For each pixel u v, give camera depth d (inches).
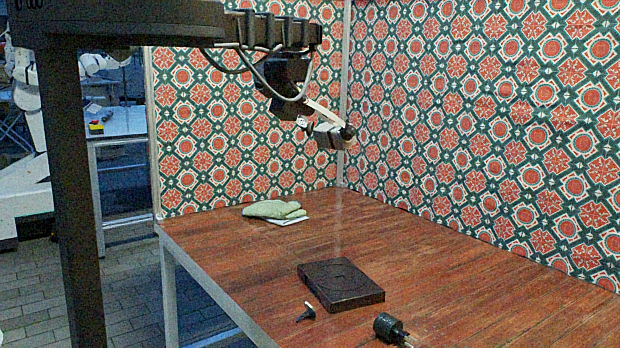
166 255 55.98
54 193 22.25
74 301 23.21
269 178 64.77
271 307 37.77
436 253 48.96
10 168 112.55
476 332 35.17
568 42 42.39
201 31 17.92
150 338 77.16
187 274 99.30
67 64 20.71
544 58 44.34
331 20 65.18
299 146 66.68
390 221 57.90
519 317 37.36
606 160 41.03
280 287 40.99
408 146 60.51
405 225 56.70
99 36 19.44
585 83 41.80
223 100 57.97
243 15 25.53
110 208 138.15
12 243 105.48
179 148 56.06
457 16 51.56
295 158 66.73
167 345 59.63
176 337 59.46
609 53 39.75
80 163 22.00
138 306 86.54
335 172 72.51
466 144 52.95
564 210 44.94
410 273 44.32
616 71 39.43
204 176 58.94
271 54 28.03
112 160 195.93
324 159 70.55
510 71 47.59
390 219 58.60
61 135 21.11
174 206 57.27
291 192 67.83
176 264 103.73
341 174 71.86
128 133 103.22
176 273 99.60
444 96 54.45
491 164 50.83
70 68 20.84
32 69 103.13
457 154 54.41
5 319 81.27
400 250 49.44
